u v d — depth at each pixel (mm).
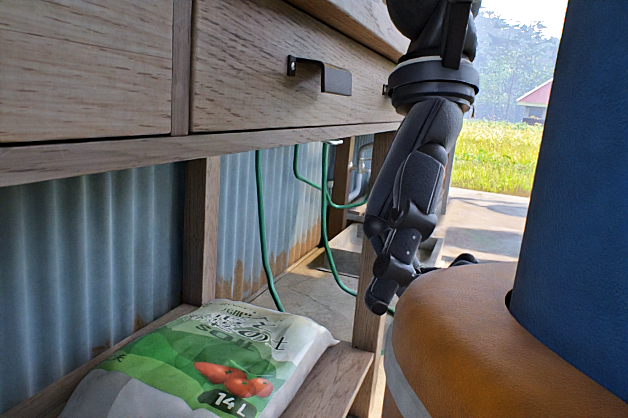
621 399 129
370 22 453
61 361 879
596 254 137
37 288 809
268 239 1680
